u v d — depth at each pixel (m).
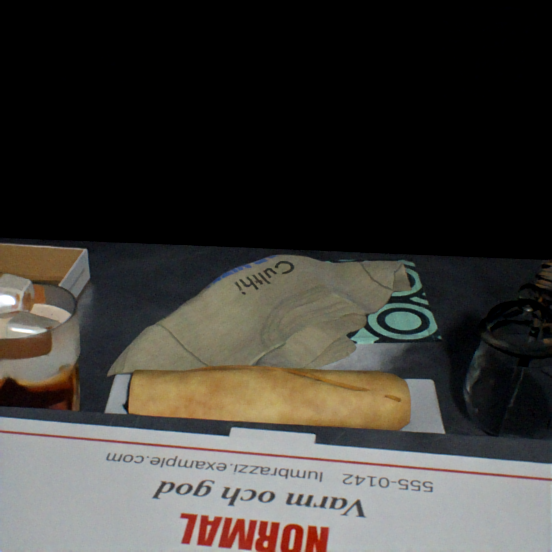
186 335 0.936
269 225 2.403
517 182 2.274
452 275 1.076
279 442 0.477
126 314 1.007
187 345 0.930
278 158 2.317
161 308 1.017
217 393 0.772
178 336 0.931
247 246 2.438
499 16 2.101
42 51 2.261
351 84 2.211
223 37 2.195
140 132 2.328
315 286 0.982
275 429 0.557
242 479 0.452
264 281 0.997
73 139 2.357
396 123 2.242
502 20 2.104
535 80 2.157
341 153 2.292
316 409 0.767
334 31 2.159
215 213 2.405
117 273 1.090
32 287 0.748
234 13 2.167
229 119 2.285
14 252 1.073
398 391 0.775
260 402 0.768
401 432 0.553
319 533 0.419
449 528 0.421
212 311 0.960
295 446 0.474
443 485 0.447
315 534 0.419
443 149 2.258
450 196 2.310
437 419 0.817
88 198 2.428
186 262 1.112
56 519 0.429
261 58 2.208
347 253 1.128
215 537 0.418
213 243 2.445
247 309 0.966
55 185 2.422
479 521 0.425
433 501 0.437
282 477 0.453
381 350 0.938
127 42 2.226
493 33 2.119
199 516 0.430
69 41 2.242
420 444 0.543
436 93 2.197
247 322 0.954
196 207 2.404
